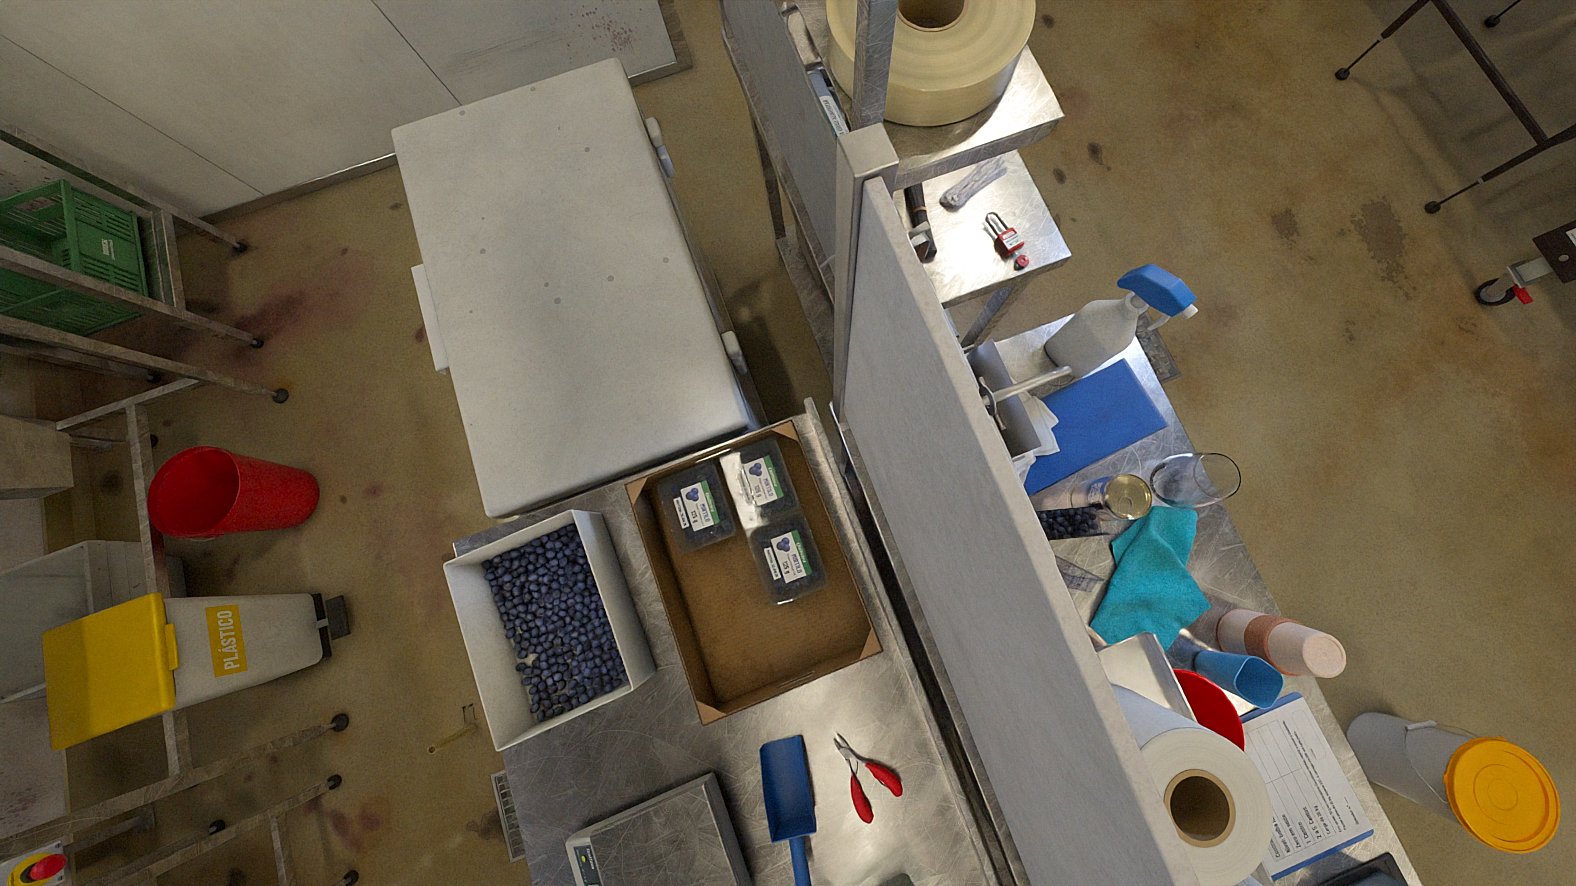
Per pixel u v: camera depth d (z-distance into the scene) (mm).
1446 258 1854
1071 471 870
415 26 1608
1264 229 1886
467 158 1014
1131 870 269
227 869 1550
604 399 918
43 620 1527
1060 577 246
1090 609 829
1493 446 1726
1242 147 1951
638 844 693
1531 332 1798
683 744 802
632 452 899
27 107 1461
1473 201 1894
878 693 811
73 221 1498
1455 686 1591
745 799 786
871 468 716
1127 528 852
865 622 826
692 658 778
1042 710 323
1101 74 2020
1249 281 1849
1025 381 309
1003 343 915
